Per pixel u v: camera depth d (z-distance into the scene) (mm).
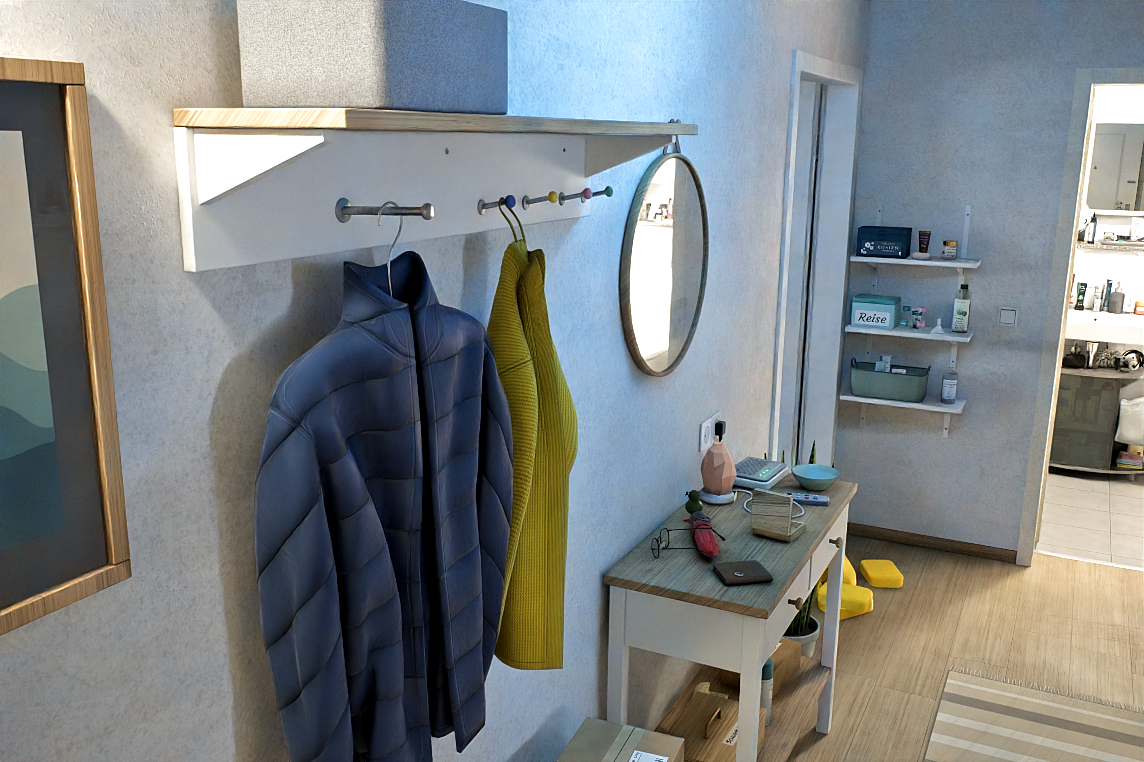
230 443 1271
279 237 1279
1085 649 3709
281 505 1210
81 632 1105
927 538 4599
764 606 2208
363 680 1373
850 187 4286
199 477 1231
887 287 4467
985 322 4317
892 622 3899
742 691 2276
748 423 3355
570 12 1933
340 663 1288
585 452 2226
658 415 2601
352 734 1426
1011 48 4066
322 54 1111
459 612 1541
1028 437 4334
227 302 1239
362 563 1305
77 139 1004
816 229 4399
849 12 3957
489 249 1770
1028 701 3352
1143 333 5198
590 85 2043
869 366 4540
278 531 1222
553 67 1899
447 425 1458
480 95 1277
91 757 1136
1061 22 3971
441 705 1589
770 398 3568
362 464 1362
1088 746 3106
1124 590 4202
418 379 1462
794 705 2899
